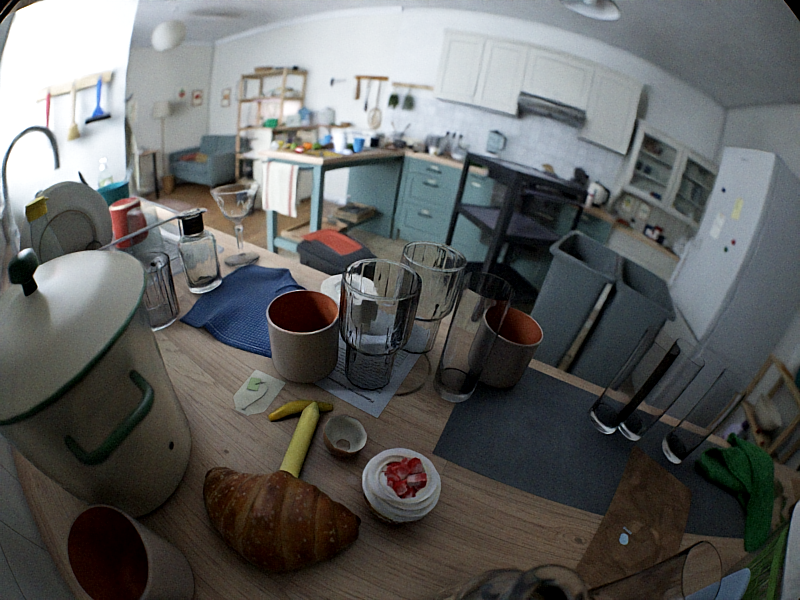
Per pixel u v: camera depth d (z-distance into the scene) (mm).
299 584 164
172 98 3253
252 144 3990
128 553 127
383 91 2881
